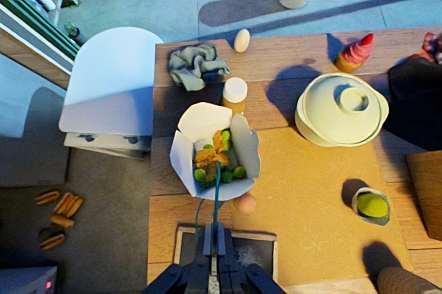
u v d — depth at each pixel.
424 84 0.387
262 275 0.102
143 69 0.708
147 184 1.158
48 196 1.109
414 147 0.362
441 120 0.363
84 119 0.665
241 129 0.286
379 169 0.353
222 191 0.269
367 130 0.283
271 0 1.479
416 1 1.444
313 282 0.311
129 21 1.462
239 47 0.396
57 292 1.029
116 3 1.508
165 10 1.479
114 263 1.057
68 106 0.678
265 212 0.340
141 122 0.657
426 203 0.324
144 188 1.152
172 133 0.380
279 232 0.331
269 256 0.319
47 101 0.994
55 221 1.061
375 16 1.419
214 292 0.308
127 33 0.750
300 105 0.306
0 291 0.802
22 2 0.748
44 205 1.142
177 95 0.401
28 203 1.147
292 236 0.329
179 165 0.253
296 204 0.342
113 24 1.458
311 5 1.458
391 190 0.344
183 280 0.103
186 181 0.260
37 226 1.114
